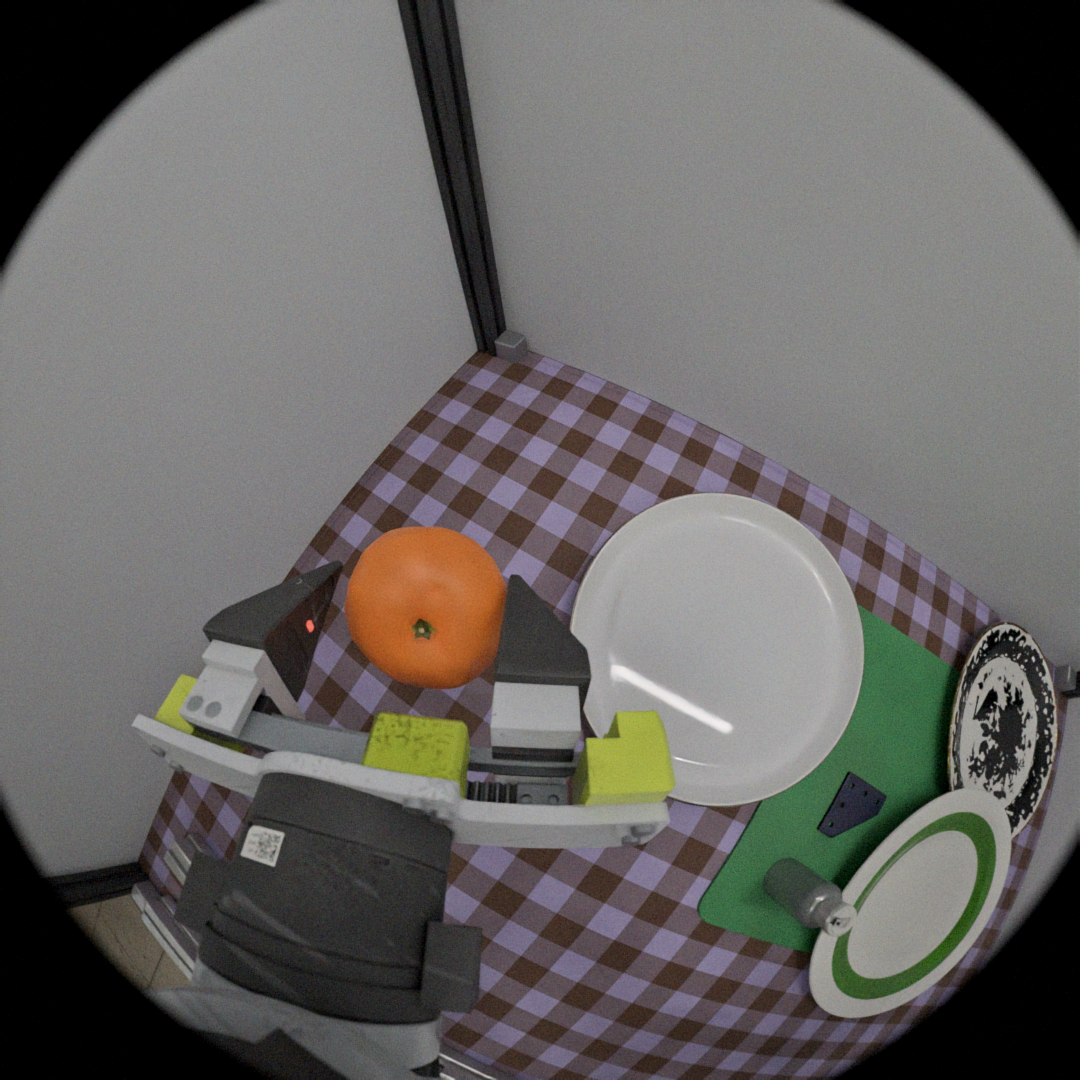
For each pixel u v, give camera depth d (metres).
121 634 0.196
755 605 0.320
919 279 0.154
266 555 0.325
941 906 0.163
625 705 0.297
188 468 0.216
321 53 0.106
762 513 0.341
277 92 0.109
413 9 0.110
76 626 0.155
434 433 0.419
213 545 0.263
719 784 0.261
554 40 0.133
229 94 0.088
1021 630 0.256
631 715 0.096
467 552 0.147
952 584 0.316
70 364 0.105
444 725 0.084
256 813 0.060
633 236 0.263
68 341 0.098
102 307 0.108
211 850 0.242
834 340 0.237
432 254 0.316
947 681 0.273
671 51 0.118
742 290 0.253
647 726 0.093
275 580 0.349
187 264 0.143
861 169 0.125
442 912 0.065
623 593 0.333
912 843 0.195
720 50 0.105
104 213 0.078
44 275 0.066
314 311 0.249
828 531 0.352
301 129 0.142
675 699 0.295
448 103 0.186
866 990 0.143
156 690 0.240
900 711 0.271
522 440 0.408
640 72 0.139
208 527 0.252
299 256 0.209
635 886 0.242
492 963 0.215
